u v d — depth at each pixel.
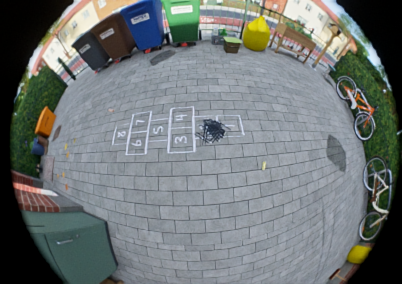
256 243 0.579
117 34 0.710
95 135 0.813
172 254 0.551
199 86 0.969
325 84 1.253
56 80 0.792
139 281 0.406
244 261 0.531
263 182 0.720
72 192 0.611
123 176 0.713
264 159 0.771
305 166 0.752
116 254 0.487
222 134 0.808
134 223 0.610
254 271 0.486
